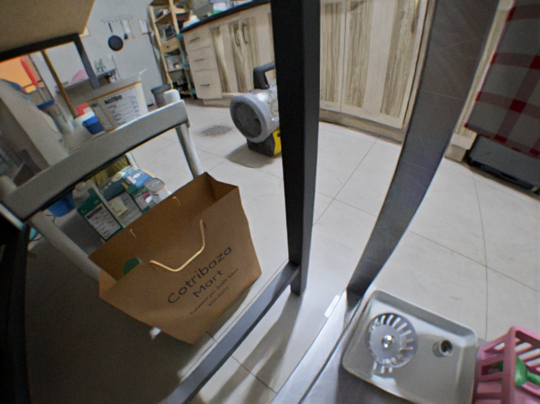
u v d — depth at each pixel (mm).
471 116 122
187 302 326
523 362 159
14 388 159
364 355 237
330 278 504
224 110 1739
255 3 920
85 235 673
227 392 320
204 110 1847
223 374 347
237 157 1006
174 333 325
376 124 1116
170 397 202
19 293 304
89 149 204
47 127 182
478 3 54
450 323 230
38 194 164
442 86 93
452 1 61
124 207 642
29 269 537
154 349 379
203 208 397
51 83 1496
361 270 266
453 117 100
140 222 290
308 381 223
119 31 1838
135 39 2066
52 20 307
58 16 304
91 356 344
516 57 73
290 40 129
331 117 1282
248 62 1292
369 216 651
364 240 582
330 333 271
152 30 2178
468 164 867
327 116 1296
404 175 150
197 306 356
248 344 396
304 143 191
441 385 183
